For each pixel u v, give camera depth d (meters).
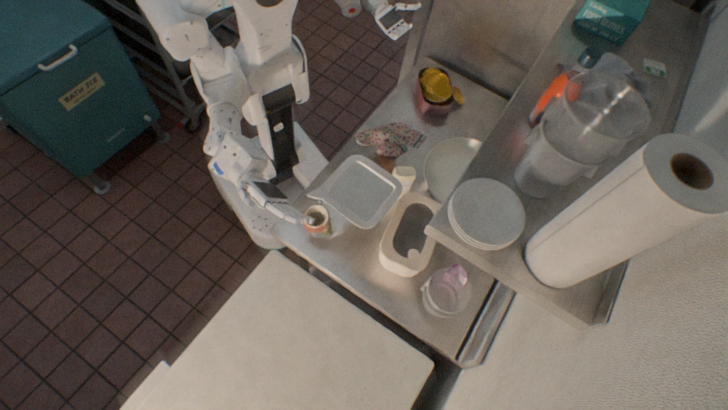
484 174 0.723
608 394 0.481
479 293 1.198
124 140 2.101
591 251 0.512
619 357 0.504
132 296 1.961
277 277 1.194
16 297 1.909
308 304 1.165
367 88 2.746
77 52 1.597
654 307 0.498
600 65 0.863
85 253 2.038
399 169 1.208
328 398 1.055
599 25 0.917
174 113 2.498
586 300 0.627
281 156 1.599
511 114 0.797
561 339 0.682
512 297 1.115
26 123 1.626
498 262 0.644
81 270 1.996
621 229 0.456
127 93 1.957
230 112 1.028
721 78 0.710
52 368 1.784
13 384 1.742
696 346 0.399
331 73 2.781
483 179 0.685
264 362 1.082
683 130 0.728
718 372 0.357
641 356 0.466
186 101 2.181
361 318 1.160
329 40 2.933
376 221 1.070
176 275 2.028
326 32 2.970
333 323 1.146
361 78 2.788
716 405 0.340
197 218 2.184
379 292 1.171
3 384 1.739
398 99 1.531
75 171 1.957
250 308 1.145
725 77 0.697
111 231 2.105
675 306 0.463
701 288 0.441
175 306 1.957
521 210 0.663
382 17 1.473
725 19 0.866
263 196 0.850
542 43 1.353
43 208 2.129
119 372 1.802
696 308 0.430
